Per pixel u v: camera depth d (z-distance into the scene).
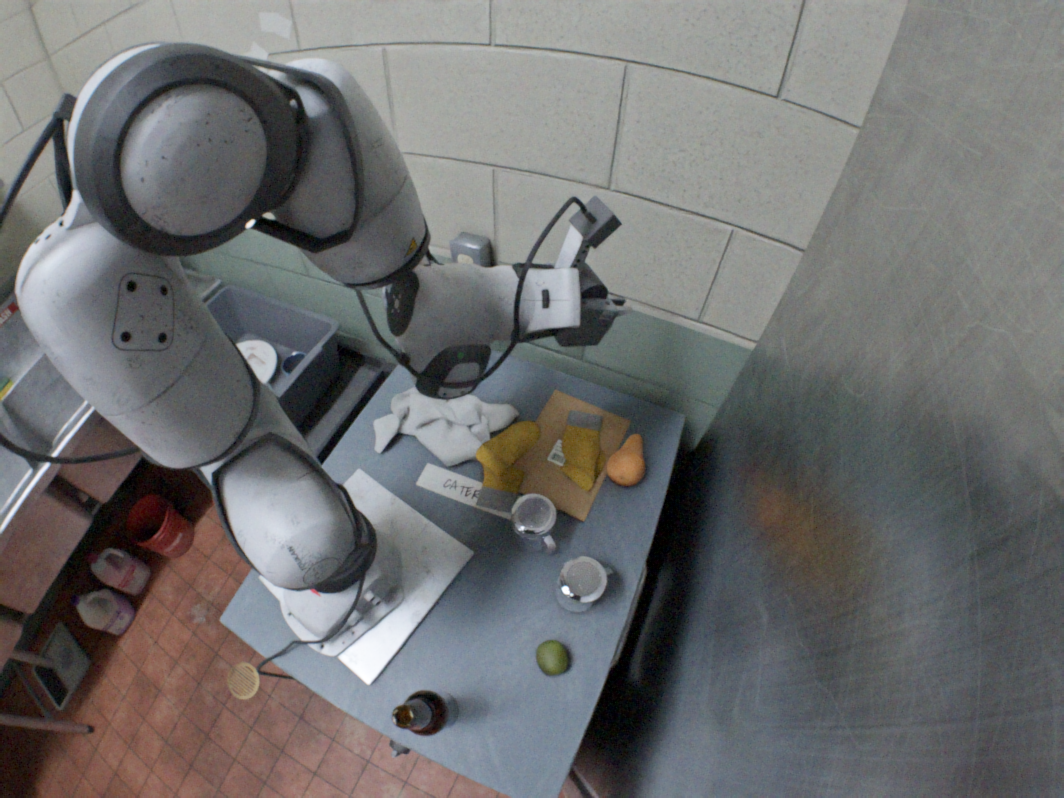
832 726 0.174
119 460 1.135
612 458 0.768
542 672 0.600
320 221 0.273
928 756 0.105
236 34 0.608
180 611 1.454
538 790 0.494
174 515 1.529
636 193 0.634
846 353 0.340
